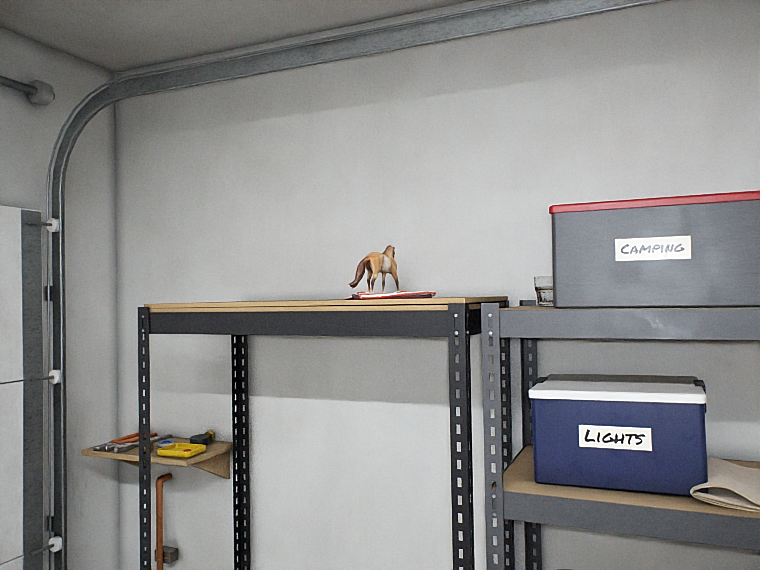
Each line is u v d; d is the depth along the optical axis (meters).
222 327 1.656
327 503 2.065
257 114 2.181
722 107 1.631
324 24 2.033
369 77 2.018
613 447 1.351
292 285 2.123
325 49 1.729
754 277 1.253
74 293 2.247
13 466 1.972
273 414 2.148
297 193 2.118
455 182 1.905
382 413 1.992
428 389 1.933
